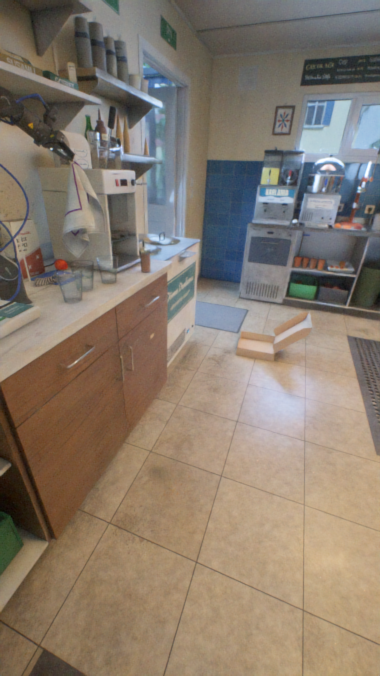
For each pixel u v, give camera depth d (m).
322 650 0.932
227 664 0.898
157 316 1.578
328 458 1.575
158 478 1.438
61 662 0.889
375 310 3.104
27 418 0.836
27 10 1.171
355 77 2.767
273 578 1.095
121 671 0.878
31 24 1.198
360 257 2.982
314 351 2.549
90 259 1.334
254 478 1.456
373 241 3.315
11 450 0.826
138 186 2.212
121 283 1.219
